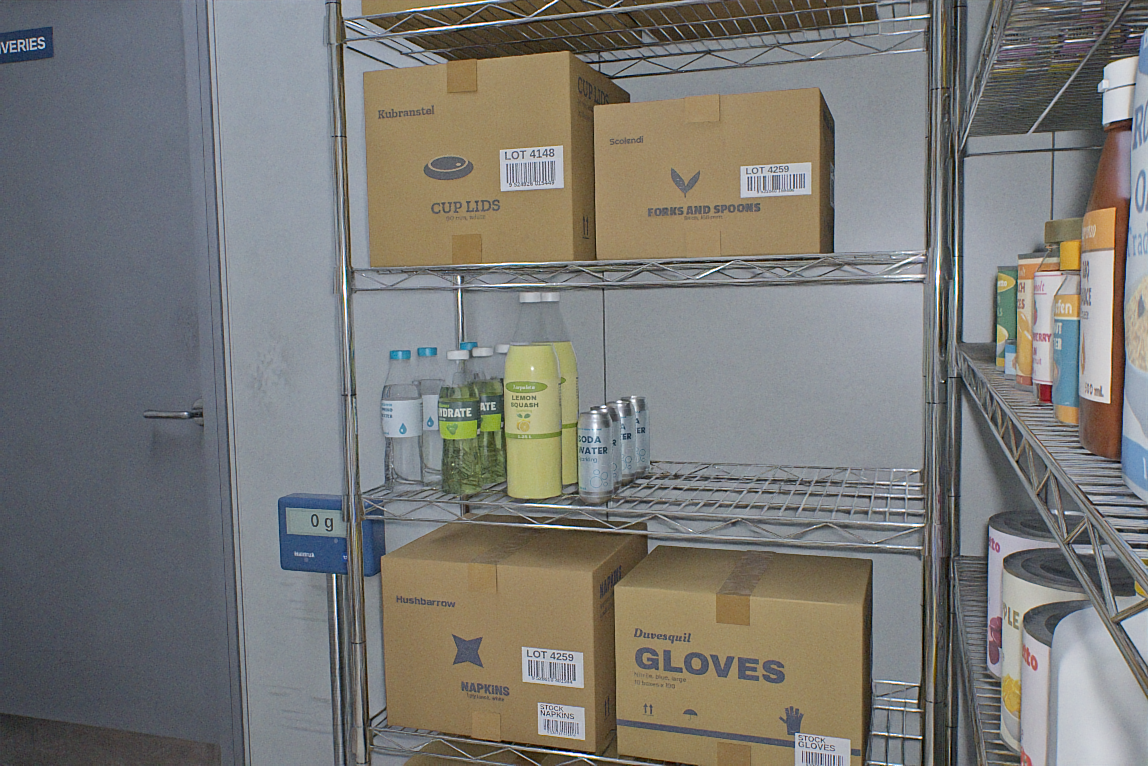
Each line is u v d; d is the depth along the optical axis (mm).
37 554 2508
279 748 2238
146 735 2446
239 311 2172
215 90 2141
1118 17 913
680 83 1830
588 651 1514
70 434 2441
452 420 1561
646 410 1712
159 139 2285
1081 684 607
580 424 1501
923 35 1674
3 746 2599
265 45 2095
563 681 1528
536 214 1480
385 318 2062
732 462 1860
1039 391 756
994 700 1750
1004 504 1717
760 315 1820
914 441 1755
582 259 1509
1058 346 643
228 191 2154
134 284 2342
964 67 1631
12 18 2387
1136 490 413
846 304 1771
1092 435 527
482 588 1558
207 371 2197
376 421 2089
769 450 1836
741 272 1824
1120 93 515
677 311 1868
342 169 1555
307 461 2151
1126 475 433
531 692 1548
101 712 2486
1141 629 596
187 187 2272
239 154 2138
